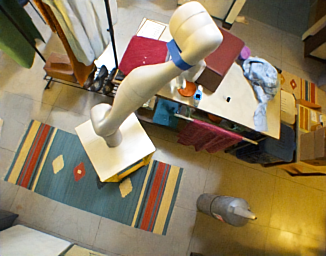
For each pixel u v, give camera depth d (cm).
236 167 174.0
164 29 111.6
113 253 141.4
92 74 155.1
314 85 218.4
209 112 100.9
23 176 145.0
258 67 102.3
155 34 109.2
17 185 142.8
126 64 92.8
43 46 178.3
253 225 162.4
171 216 155.4
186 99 100.8
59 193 146.6
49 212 141.8
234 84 108.3
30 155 150.1
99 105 56.4
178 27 30.3
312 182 182.8
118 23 198.1
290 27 240.4
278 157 126.1
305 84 216.4
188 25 29.1
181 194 161.1
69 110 165.4
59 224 140.8
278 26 237.4
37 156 150.9
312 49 218.8
